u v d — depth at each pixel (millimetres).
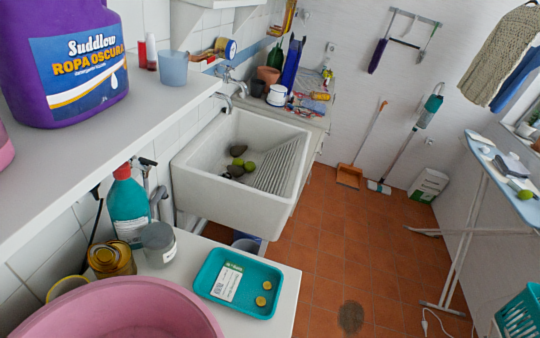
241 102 1368
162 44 651
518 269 1427
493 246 1660
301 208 2091
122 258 537
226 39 930
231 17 1026
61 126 286
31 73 238
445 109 2088
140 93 401
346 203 2271
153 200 833
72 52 261
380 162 2527
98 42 291
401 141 2347
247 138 1437
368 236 2017
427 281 1794
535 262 1339
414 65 1951
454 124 2142
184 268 625
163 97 407
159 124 347
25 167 234
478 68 1649
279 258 1675
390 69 2009
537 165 1516
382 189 2501
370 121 2303
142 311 482
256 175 1267
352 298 1565
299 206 2104
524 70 1398
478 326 1557
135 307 474
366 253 1875
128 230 571
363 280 1686
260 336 545
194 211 1036
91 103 310
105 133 304
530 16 1282
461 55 1832
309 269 1661
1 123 216
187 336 481
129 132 316
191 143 1018
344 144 2501
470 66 1737
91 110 314
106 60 313
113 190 508
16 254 418
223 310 570
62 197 221
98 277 506
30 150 253
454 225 2118
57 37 240
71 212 525
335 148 2550
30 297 472
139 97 390
